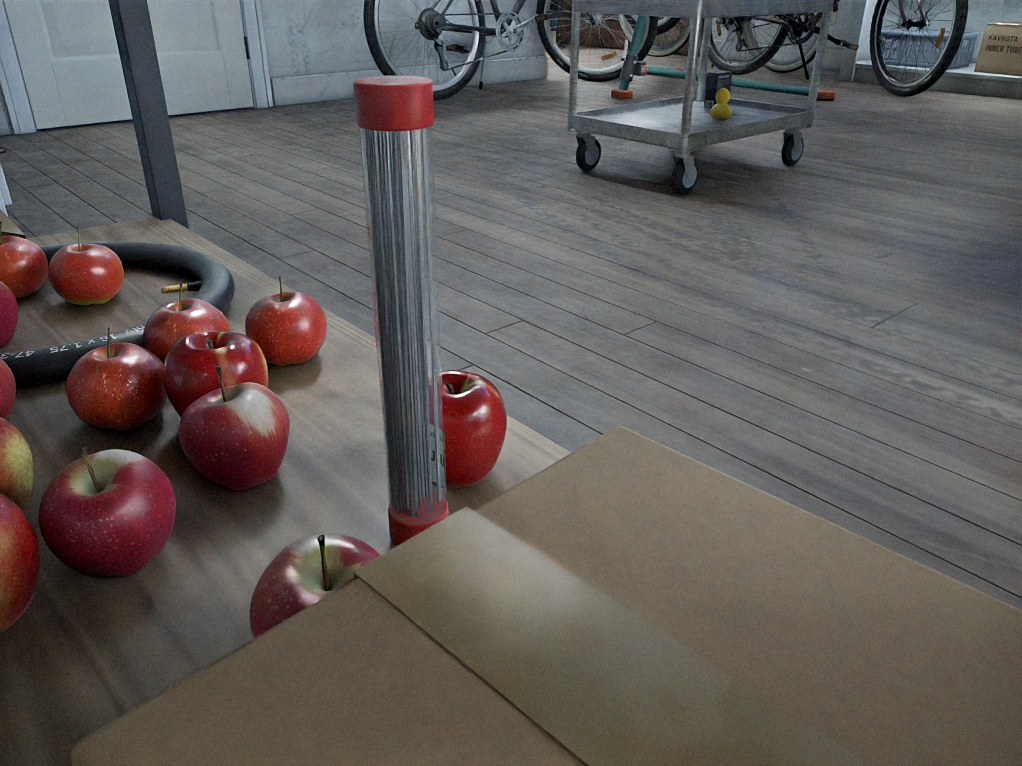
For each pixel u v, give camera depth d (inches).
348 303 57.91
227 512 21.65
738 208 81.60
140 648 17.31
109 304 34.94
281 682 8.21
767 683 8.23
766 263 66.30
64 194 85.23
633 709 7.91
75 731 15.42
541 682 8.20
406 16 140.42
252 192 86.38
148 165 45.37
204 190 87.02
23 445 20.42
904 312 56.93
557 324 54.68
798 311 56.99
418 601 9.24
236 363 23.76
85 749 7.50
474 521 10.59
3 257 34.03
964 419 43.37
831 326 54.61
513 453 24.36
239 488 22.11
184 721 7.78
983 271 64.85
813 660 8.51
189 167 97.04
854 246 70.52
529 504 10.96
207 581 19.21
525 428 25.69
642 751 7.48
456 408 21.03
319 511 21.71
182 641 17.49
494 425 21.50
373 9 134.51
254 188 87.96
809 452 40.32
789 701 8.03
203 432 21.01
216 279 34.39
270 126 122.35
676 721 7.79
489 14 148.09
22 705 15.95
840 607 9.22
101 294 34.00
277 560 15.83
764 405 44.65
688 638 8.78
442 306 57.48
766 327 54.41
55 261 33.43
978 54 157.85
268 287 36.90
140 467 18.77
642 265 65.68
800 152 98.92
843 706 7.98
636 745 7.54
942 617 9.08
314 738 7.61
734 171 96.61
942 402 45.07
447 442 21.01
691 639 8.77
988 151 108.26
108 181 90.50
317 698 8.03
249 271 38.83
